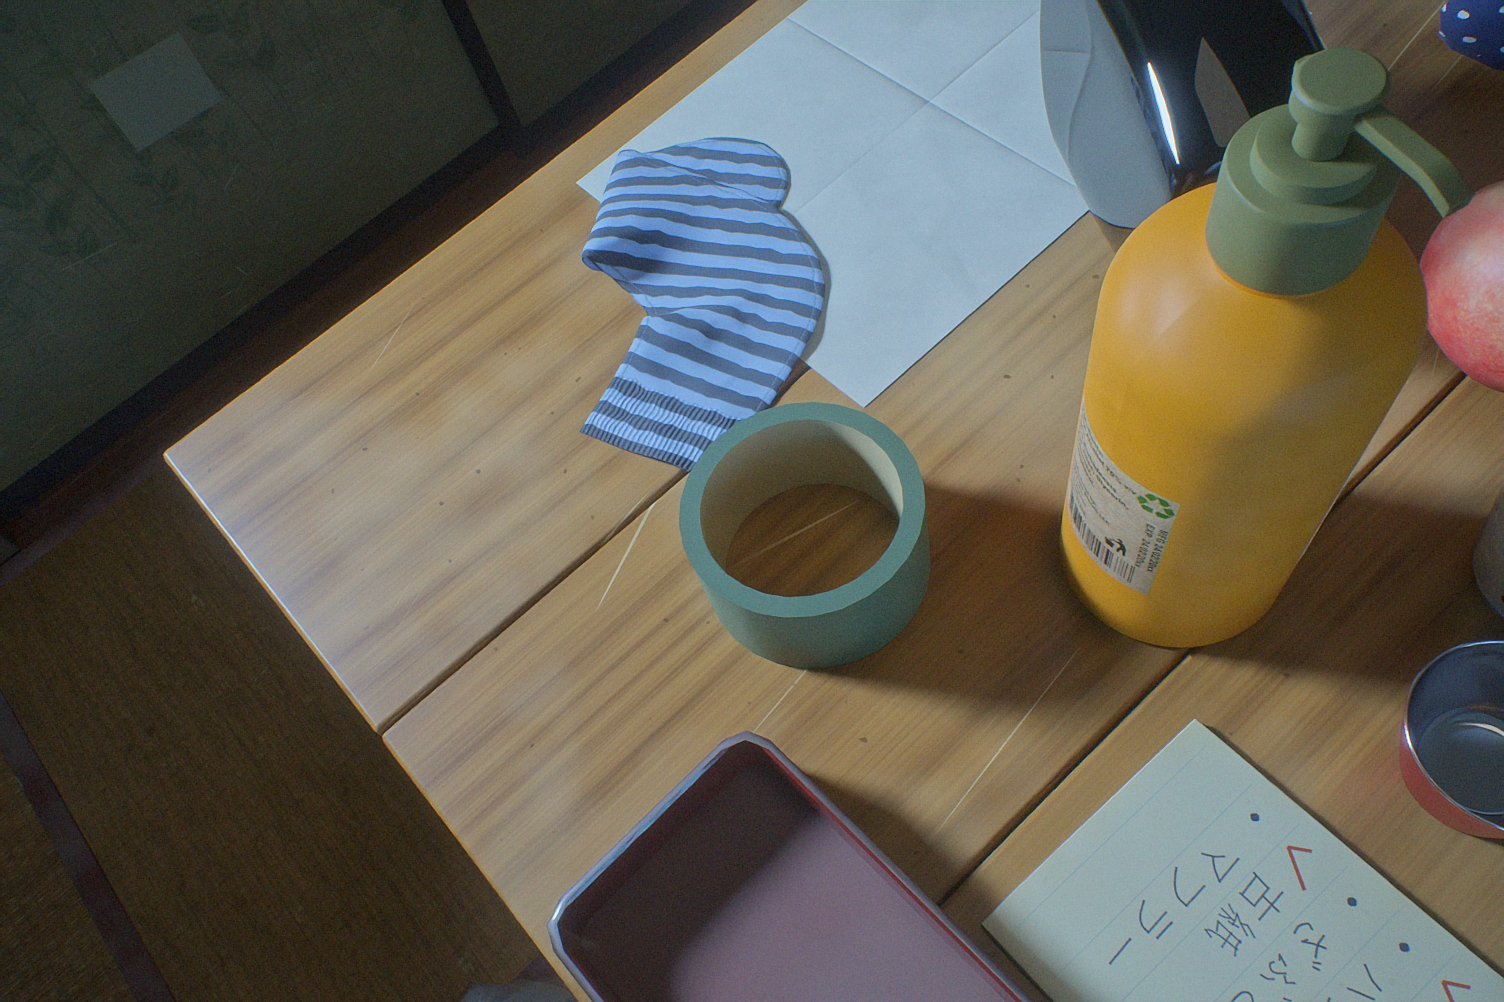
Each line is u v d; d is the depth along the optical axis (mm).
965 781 421
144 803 1268
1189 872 389
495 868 437
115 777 1289
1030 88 575
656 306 550
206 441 563
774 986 396
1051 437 481
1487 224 412
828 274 543
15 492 1478
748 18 637
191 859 1227
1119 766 413
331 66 1412
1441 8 552
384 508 525
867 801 423
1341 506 445
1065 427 482
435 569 505
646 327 532
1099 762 415
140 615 1387
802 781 400
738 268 552
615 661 468
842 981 393
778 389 516
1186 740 410
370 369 566
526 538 504
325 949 1155
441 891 1161
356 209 1555
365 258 1604
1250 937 377
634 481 508
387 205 1583
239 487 546
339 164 1498
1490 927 370
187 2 1261
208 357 1542
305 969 1149
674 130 607
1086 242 525
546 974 1104
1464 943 369
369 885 1178
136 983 1173
